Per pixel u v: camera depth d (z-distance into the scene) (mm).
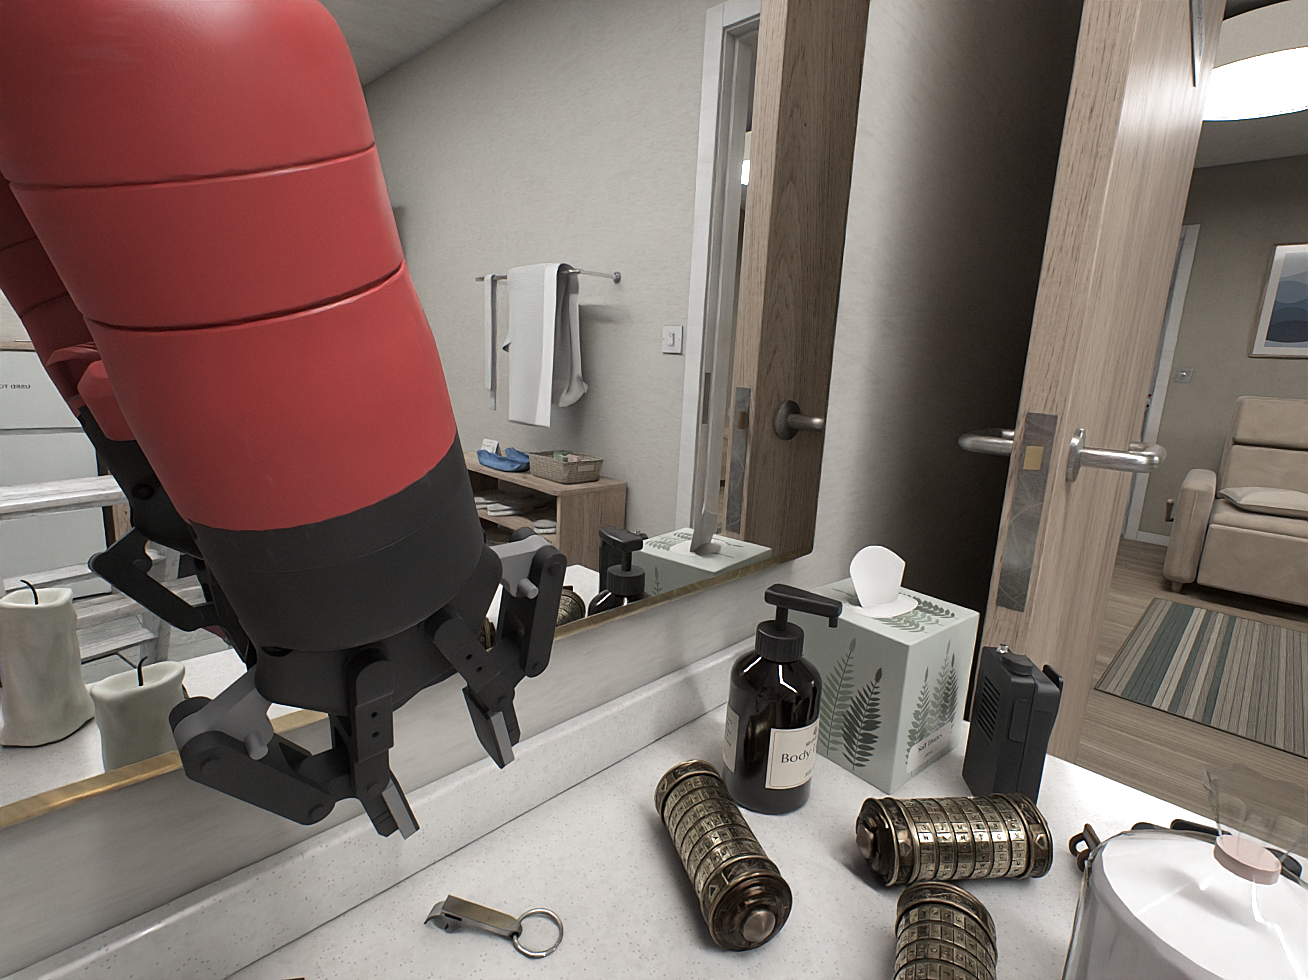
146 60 107
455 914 358
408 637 220
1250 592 3188
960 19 753
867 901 397
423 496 173
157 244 120
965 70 786
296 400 141
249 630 183
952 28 743
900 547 897
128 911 306
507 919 362
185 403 137
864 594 543
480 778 422
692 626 585
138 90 108
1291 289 3869
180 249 121
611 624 508
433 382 171
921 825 402
